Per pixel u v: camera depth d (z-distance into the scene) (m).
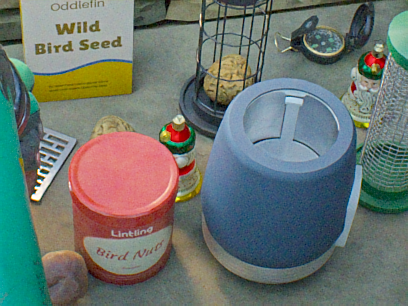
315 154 0.991
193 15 1.341
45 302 0.607
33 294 0.600
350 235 1.063
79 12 1.105
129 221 0.931
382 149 1.044
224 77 1.147
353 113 1.173
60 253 0.986
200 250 1.047
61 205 1.084
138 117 1.180
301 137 0.997
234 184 0.916
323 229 0.933
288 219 0.910
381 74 1.131
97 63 1.162
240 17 1.373
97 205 0.934
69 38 1.128
